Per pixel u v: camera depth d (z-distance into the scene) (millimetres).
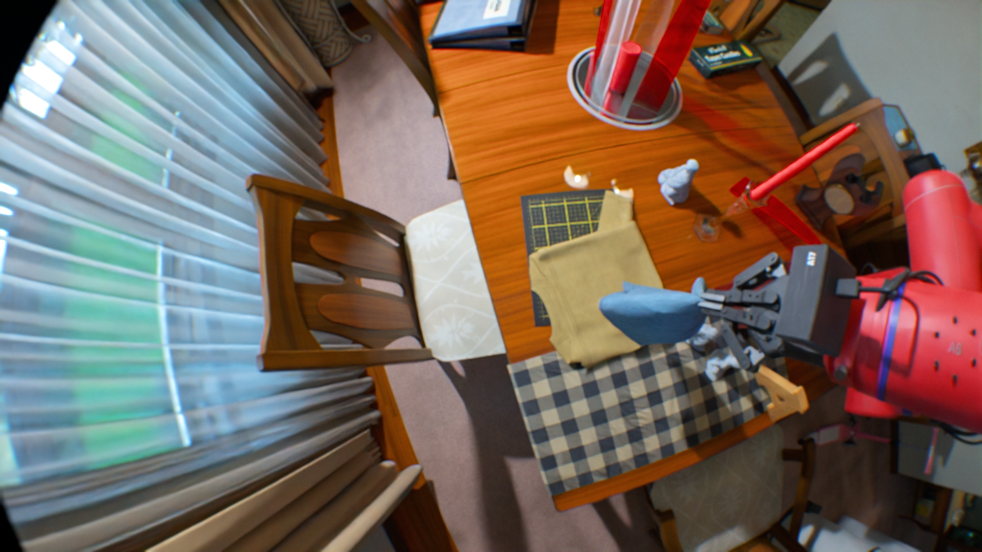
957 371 98
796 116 1625
